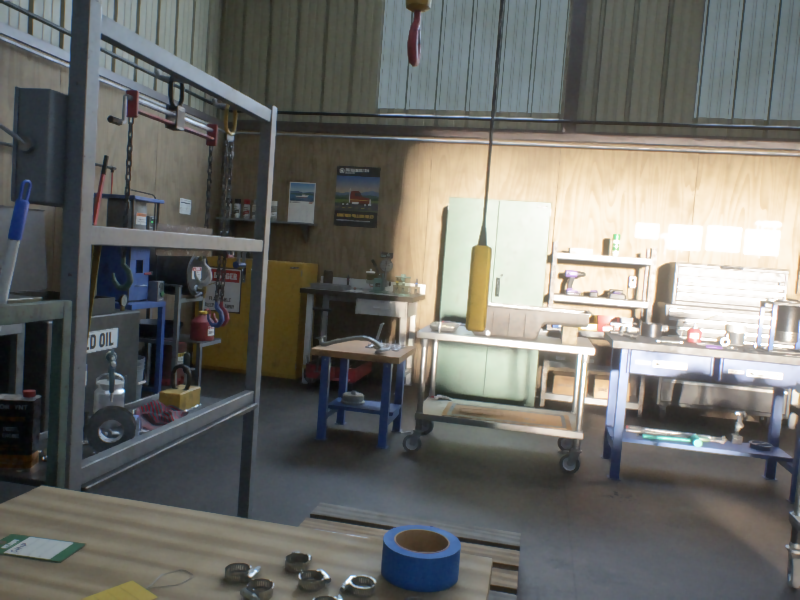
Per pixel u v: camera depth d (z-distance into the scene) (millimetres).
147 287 5073
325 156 6805
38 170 1610
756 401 5632
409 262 6679
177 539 1021
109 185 5254
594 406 6271
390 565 934
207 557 970
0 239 4129
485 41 6624
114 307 4393
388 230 6707
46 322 3787
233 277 6560
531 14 6522
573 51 6268
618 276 6279
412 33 2018
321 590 901
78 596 842
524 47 6551
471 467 4167
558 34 6480
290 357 6478
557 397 6094
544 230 5930
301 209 6882
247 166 6982
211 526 1076
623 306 6282
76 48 1641
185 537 1030
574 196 6326
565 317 4181
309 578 927
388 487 3704
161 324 5143
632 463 4510
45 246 4632
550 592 2653
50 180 1620
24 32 4290
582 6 6233
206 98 7001
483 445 4680
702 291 5800
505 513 3449
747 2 6129
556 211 6366
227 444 4271
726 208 6061
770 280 5685
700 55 6258
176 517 1101
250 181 6983
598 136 6257
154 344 5825
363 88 6896
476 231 6052
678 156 6123
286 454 4155
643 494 3900
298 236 6904
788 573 2861
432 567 914
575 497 3765
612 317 6245
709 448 4195
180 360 5876
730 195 6049
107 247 4861
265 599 865
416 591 917
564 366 6069
